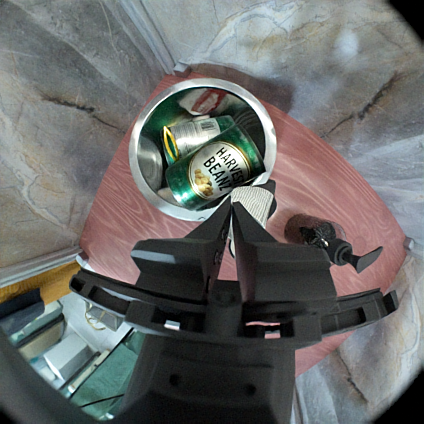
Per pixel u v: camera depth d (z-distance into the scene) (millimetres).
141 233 347
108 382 372
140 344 691
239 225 83
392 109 71
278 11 75
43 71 108
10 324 335
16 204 175
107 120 274
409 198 122
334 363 197
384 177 163
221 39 165
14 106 102
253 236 73
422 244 120
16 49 53
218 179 176
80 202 337
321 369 217
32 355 1085
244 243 70
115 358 505
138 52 212
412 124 55
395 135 91
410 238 161
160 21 162
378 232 214
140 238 348
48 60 103
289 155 266
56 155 215
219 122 214
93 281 71
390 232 201
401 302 128
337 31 55
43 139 175
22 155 153
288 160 268
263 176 208
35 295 548
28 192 192
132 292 54
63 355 1291
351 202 235
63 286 837
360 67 70
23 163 161
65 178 261
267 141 204
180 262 53
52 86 136
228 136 166
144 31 174
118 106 274
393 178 141
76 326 1748
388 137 105
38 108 138
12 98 93
